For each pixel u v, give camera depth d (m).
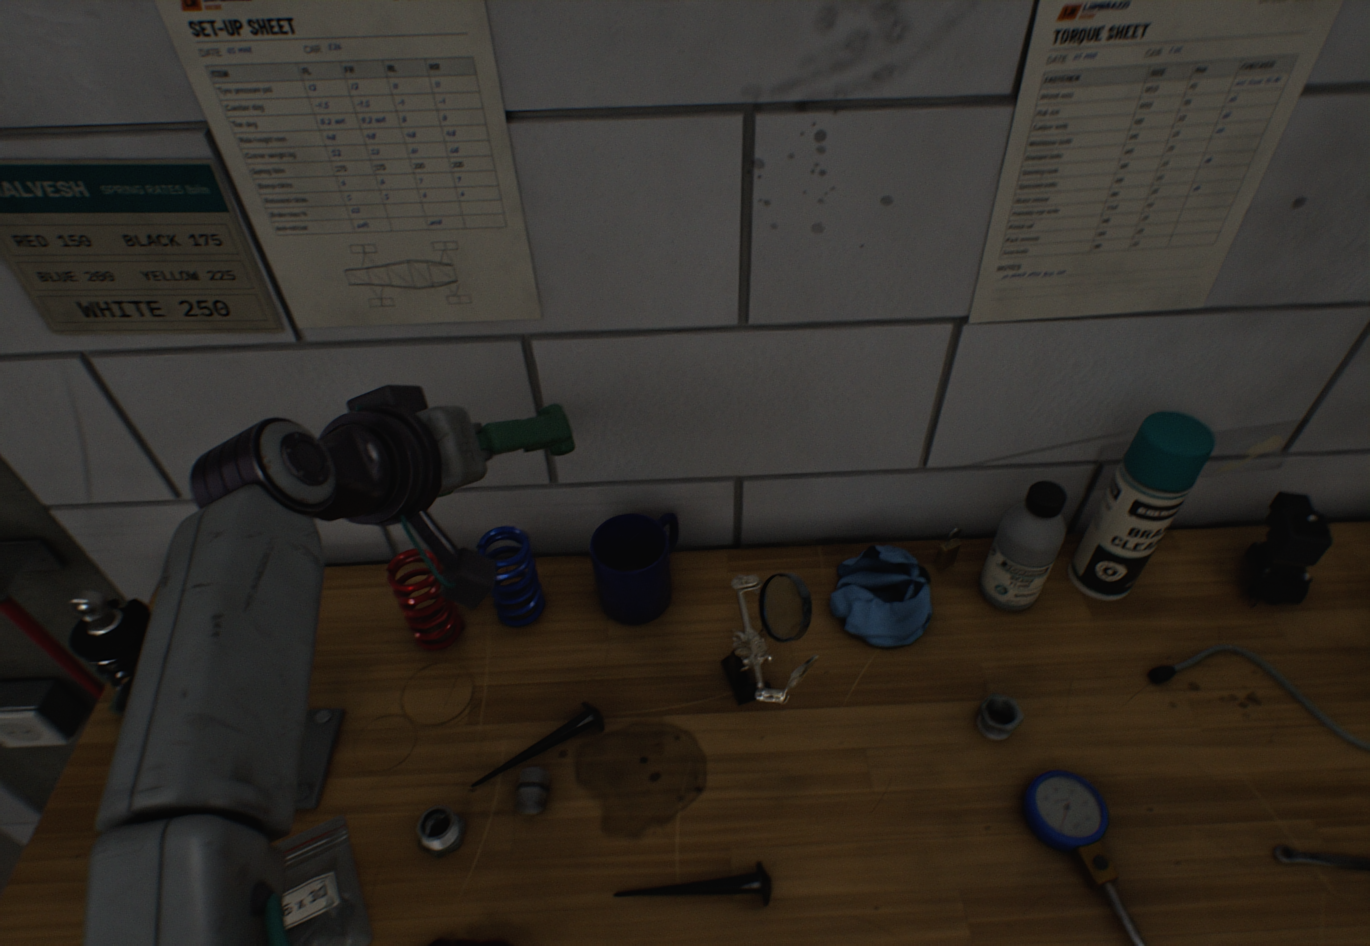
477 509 0.933
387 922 0.702
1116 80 0.621
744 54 0.598
